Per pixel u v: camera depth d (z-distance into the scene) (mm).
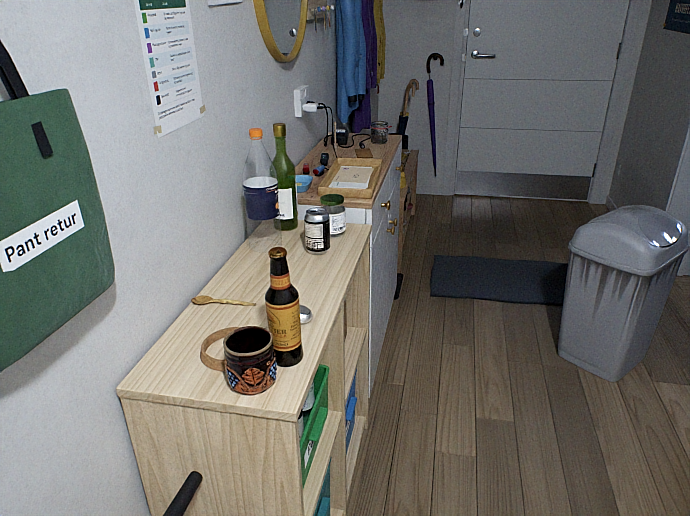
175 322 1129
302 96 1901
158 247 1077
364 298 1681
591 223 2005
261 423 915
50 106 700
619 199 3605
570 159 3808
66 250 731
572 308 2150
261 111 1583
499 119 3786
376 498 1667
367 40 2642
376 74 2918
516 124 3778
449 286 2830
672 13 2945
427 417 1979
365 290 1667
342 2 2252
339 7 2316
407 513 1617
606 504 1635
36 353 772
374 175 1790
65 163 731
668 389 2096
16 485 755
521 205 3890
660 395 2066
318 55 2162
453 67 3681
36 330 684
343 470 1488
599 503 1639
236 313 1158
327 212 1386
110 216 916
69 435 857
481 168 3968
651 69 3202
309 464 1208
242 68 1419
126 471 1028
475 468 1765
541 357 2289
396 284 2642
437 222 3629
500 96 3716
